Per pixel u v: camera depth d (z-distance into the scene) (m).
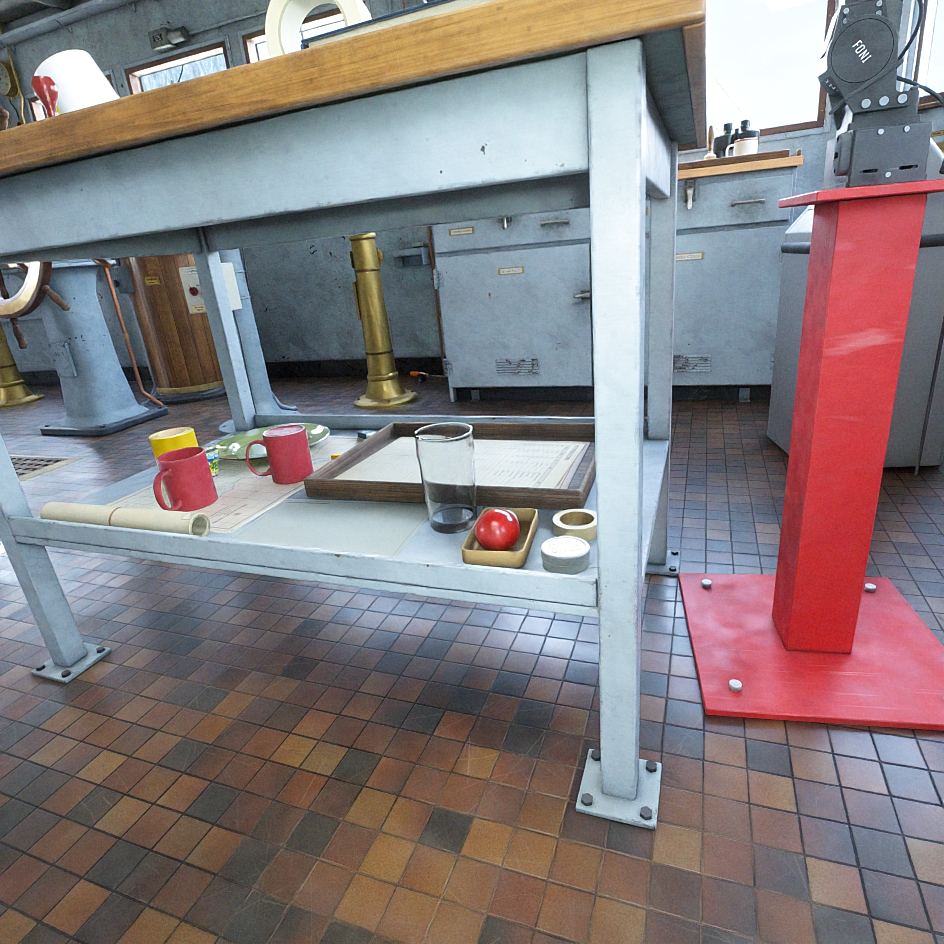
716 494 1.610
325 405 3.075
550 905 0.645
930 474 1.603
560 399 2.738
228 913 0.667
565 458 1.095
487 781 0.806
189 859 0.734
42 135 0.624
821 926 0.599
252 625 1.216
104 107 0.585
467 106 0.524
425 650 1.088
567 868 0.682
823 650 0.963
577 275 2.454
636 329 0.535
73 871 0.731
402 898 0.667
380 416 1.425
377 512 0.966
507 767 0.825
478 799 0.780
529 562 0.769
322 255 3.575
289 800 0.805
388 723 0.924
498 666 1.028
